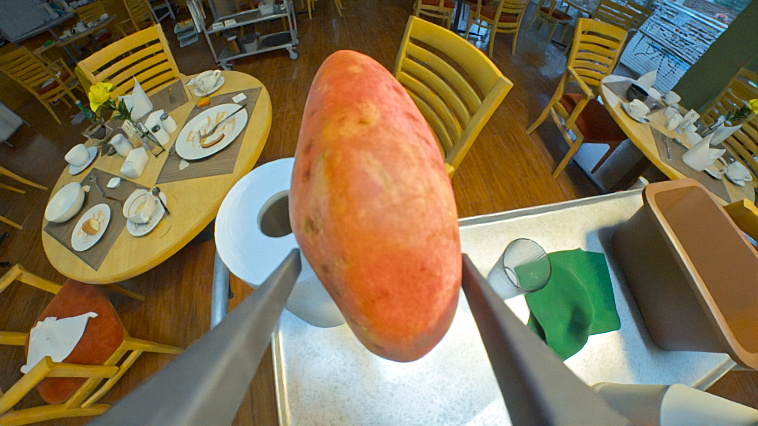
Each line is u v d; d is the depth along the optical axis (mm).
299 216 113
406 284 95
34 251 1229
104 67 3019
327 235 99
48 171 1691
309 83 2144
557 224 458
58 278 1140
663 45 2381
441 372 331
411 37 787
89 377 547
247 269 174
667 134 873
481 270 413
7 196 1521
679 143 831
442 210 100
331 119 111
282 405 294
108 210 583
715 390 810
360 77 126
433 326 99
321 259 106
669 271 288
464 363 337
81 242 528
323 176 101
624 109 944
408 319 98
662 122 928
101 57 856
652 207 303
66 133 2025
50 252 518
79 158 669
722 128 802
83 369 521
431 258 95
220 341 61
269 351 1060
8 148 1969
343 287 101
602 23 1077
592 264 409
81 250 509
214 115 794
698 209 343
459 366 335
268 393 958
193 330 1078
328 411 301
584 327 309
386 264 94
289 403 304
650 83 971
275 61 2422
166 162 703
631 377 297
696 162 720
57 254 517
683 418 149
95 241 528
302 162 117
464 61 648
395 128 106
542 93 2208
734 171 701
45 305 1036
